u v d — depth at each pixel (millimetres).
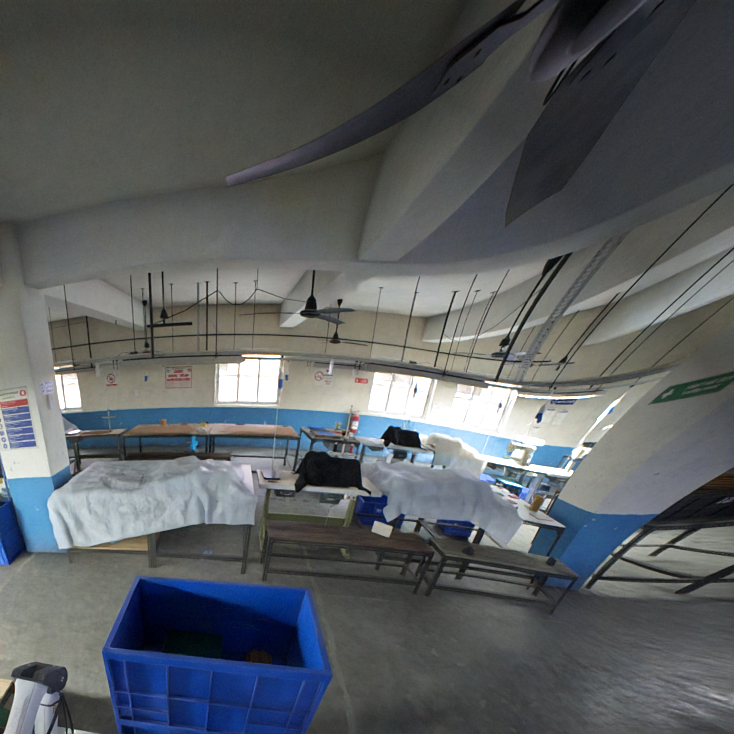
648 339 4757
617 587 2937
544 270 2892
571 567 2813
